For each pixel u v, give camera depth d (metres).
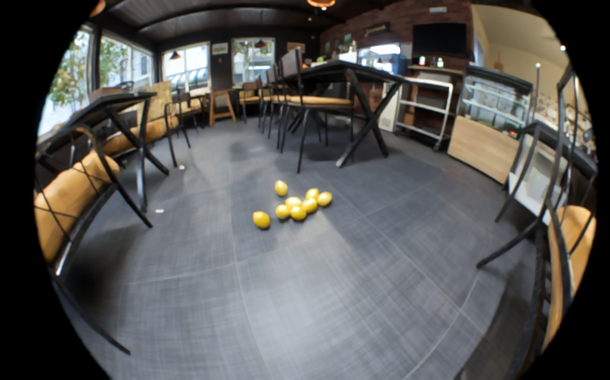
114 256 0.327
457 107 1.559
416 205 0.810
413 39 1.656
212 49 2.730
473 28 0.819
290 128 2.104
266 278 0.464
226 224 0.659
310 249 0.579
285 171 1.116
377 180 1.042
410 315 0.337
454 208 0.773
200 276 0.424
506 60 1.058
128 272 0.311
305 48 3.871
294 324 0.341
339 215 0.747
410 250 0.557
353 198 0.864
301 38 3.635
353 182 1.010
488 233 0.561
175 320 0.259
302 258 0.543
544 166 0.481
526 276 0.243
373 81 1.251
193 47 2.483
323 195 0.777
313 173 1.099
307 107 0.918
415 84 1.920
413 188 0.965
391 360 0.228
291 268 0.505
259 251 0.556
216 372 0.171
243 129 2.370
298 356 0.260
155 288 0.320
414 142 2.040
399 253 0.550
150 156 0.760
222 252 0.530
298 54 0.728
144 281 0.320
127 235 0.461
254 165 1.195
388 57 2.462
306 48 3.883
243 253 0.540
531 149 0.334
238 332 0.295
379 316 0.353
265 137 1.893
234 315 0.338
